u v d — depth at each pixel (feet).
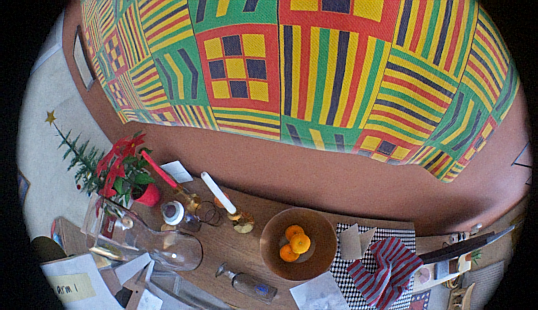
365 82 0.331
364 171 1.020
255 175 1.550
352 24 0.220
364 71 0.307
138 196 1.464
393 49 0.229
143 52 0.396
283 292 1.086
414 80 0.264
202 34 0.344
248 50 0.368
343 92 0.375
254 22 0.294
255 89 0.475
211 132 1.196
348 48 0.273
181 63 0.440
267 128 0.609
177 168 1.770
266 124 0.593
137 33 0.303
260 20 0.287
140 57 0.416
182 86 0.529
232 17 0.287
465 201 0.735
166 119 0.758
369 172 1.010
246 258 1.351
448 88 0.196
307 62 0.347
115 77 0.530
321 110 0.451
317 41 0.291
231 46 0.368
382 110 0.393
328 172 1.162
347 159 0.984
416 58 0.214
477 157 0.384
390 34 0.200
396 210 1.338
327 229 1.356
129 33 0.291
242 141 1.172
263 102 0.510
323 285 1.098
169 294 1.180
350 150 0.583
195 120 0.697
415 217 1.359
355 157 0.944
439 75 0.196
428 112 0.296
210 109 0.598
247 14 0.276
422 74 0.235
